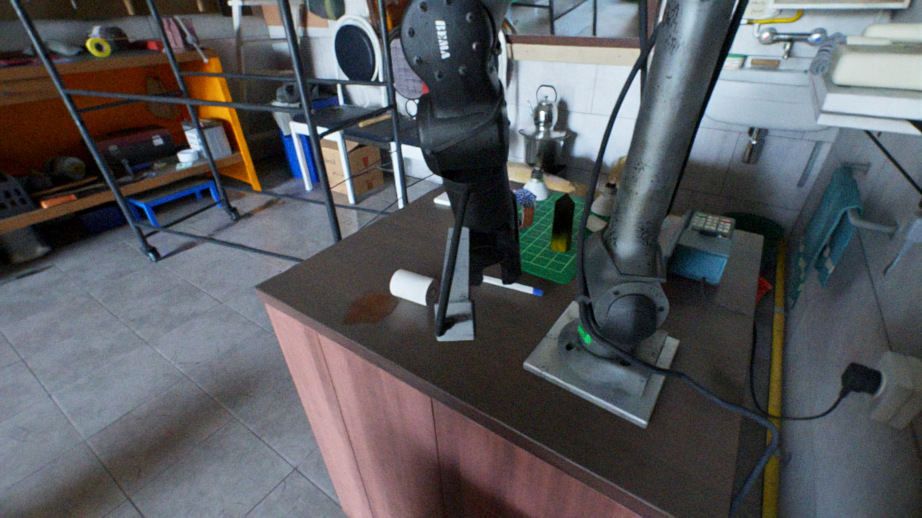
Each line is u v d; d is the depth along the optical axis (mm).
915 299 630
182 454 1138
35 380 1373
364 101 2829
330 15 2545
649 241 366
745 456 1108
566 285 595
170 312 1667
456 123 316
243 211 2472
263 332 1558
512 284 585
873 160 1039
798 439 910
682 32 279
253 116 3127
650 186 336
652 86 307
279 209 2489
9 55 2028
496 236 442
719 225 675
